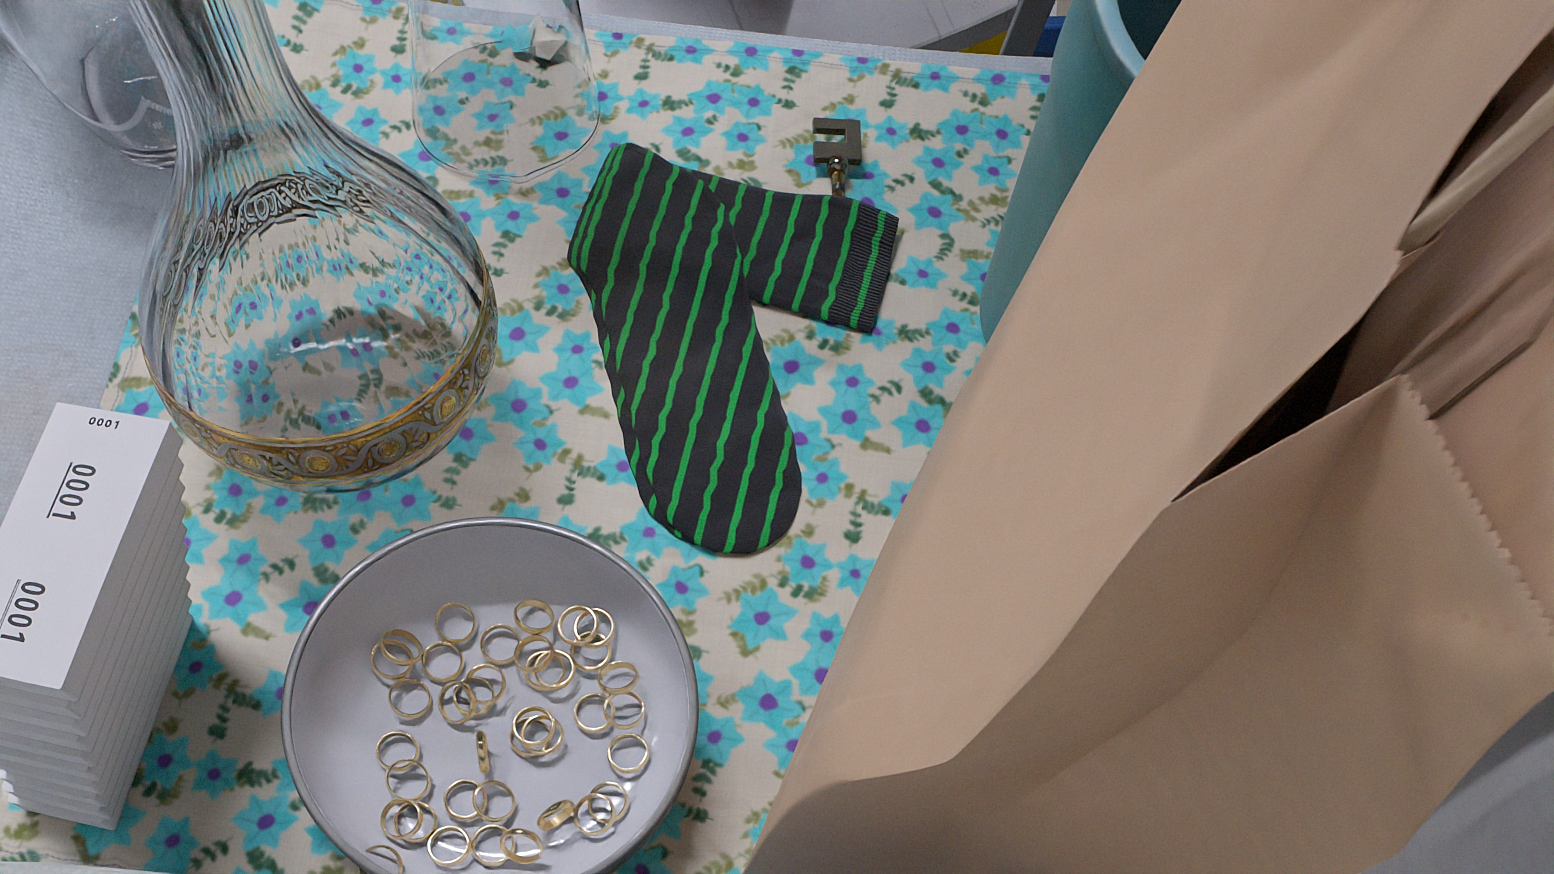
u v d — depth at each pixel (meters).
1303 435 0.136
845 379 0.480
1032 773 0.248
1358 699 0.164
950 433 0.289
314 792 0.396
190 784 0.430
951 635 0.239
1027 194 0.405
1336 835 0.183
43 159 0.509
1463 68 0.166
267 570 0.454
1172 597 0.164
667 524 0.459
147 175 0.508
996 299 0.458
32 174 0.507
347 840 0.392
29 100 0.516
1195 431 0.198
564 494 0.465
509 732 0.426
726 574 0.456
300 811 0.428
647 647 0.428
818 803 0.279
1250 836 0.208
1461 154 0.278
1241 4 0.240
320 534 0.459
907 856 0.305
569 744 0.428
